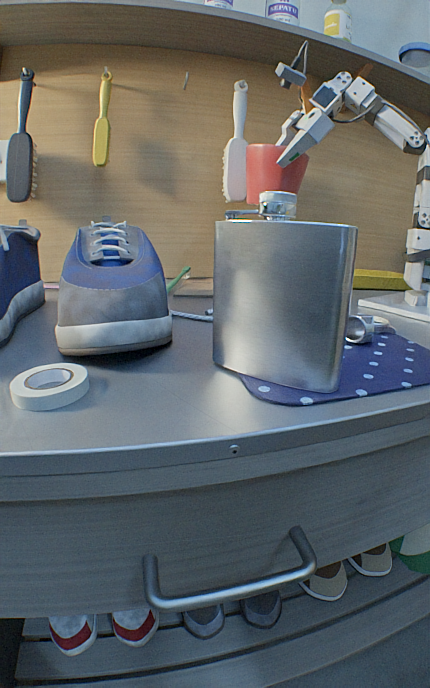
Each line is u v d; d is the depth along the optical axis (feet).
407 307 1.400
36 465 0.380
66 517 0.465
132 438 0.443
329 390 0.605
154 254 0.883
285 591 1.857
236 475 0.503
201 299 1.426
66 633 1.245
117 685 1.136
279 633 1.559
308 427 0.517
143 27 1.294
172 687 1.184
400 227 2.495
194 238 2.003
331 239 0.523
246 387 0.627
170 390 0.597
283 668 1.344
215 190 1.948
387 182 2.328
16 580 0.467
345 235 0.517
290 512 0.635
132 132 1.663
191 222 1.964
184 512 0.543
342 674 1.716
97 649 1.305
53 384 0.569
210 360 0.755
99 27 1.234
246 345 0.648
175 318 1.095
